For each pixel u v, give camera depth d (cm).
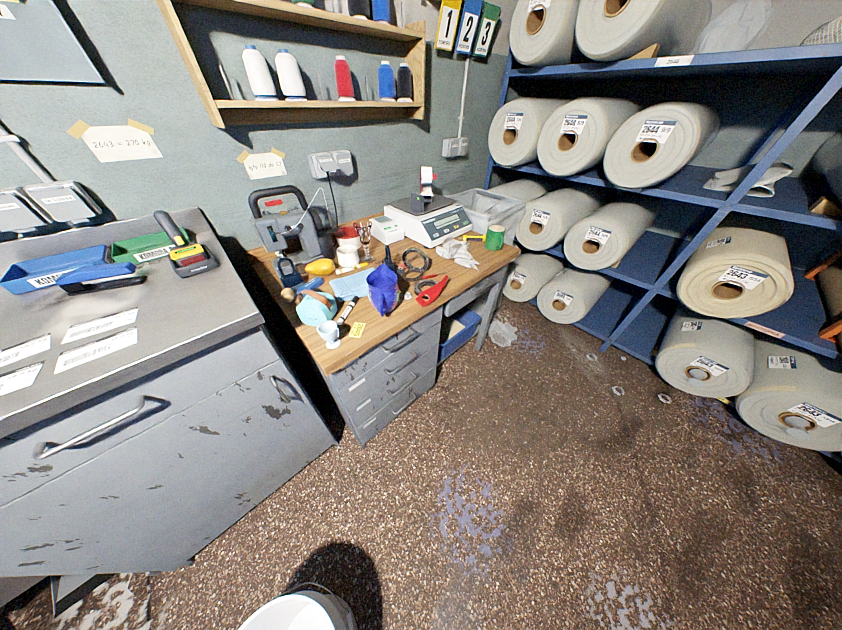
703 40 130.8
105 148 62.0
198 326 48.0
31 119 53.8
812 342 96.7
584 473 108.9
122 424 47.0
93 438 44.9
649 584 83.9
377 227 110.7
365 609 79.4
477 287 105.2
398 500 101.1
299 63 78.5
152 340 45.1
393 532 93.6
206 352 50.8
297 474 107.9
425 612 79.0
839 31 77.1
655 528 95.0
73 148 59.0
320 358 62.7
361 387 81.9
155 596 81.2
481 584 83.7
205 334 46.6
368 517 96.9
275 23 70.7
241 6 60.7
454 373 148.6
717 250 101.9
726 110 135.1
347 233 106.2
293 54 76.5
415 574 85.3
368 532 93.6
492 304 132.4
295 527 94.5
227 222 86.9
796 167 127.3
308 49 78.3
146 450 52.7
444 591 82.4
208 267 63.0
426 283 86.8
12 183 56.0
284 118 81.9
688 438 120.6
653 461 112.8
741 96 129.8
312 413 86.6
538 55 109.4
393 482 105.9
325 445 104.6
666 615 78.8
